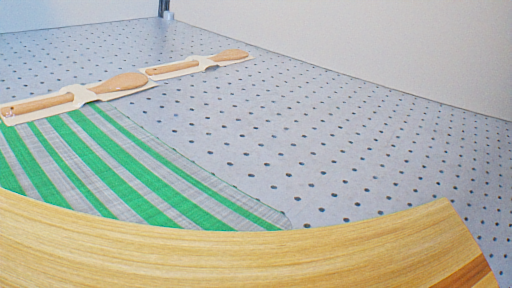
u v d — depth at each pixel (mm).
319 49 570
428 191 207
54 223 156
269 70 544
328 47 557
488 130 278
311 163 288
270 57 611
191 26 794
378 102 419
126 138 320
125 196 233
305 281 119
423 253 109
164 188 249
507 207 117
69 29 679
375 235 144
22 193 211
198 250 151
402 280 94
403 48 452
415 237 128
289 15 614
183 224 207
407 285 87
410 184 226
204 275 131
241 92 455
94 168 264
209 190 249
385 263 115
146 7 832
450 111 361
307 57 589
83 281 116
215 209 226
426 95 416
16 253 123
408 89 442
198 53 608
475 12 351
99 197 227
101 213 209
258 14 665
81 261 131
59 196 219
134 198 232
